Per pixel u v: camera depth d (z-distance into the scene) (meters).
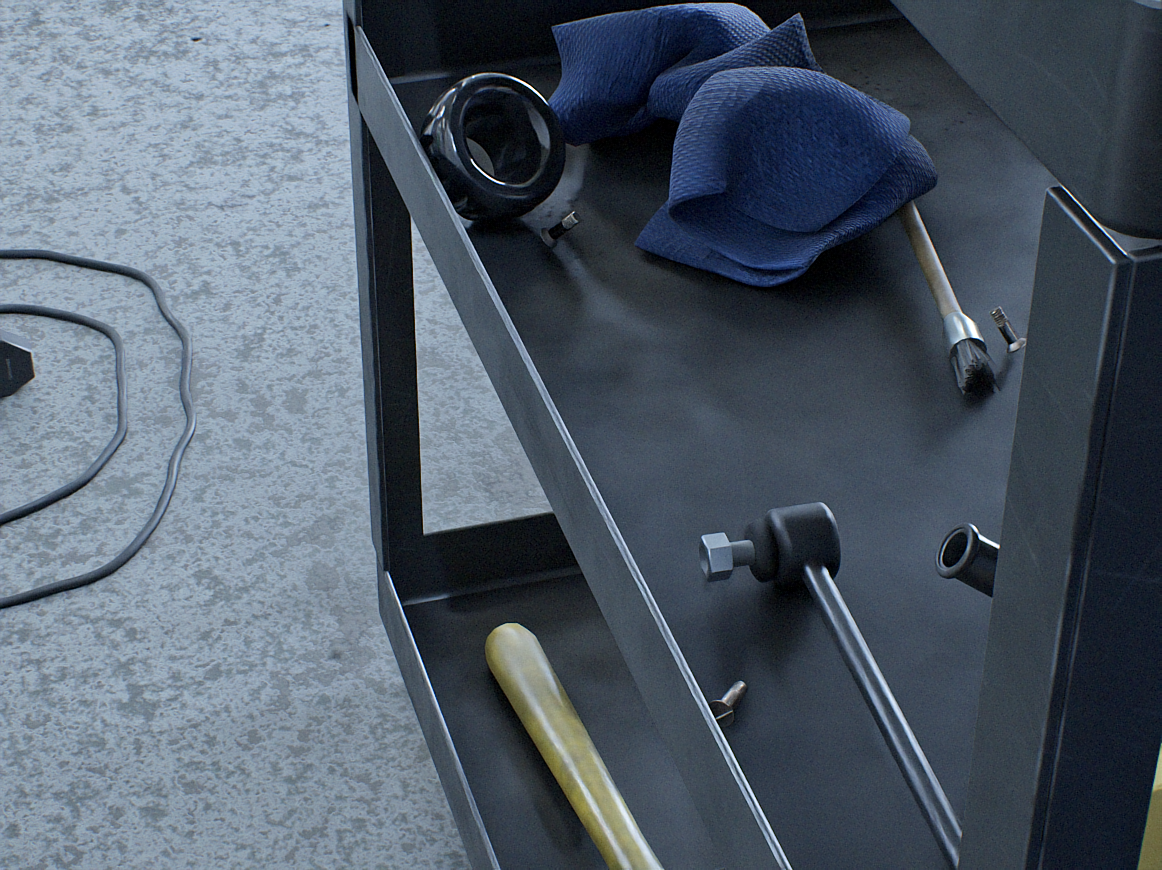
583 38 1.154
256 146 2.155
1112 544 0.498
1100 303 0.465
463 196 1.091
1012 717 0.539
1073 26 0.458
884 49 1.270
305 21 2.359
